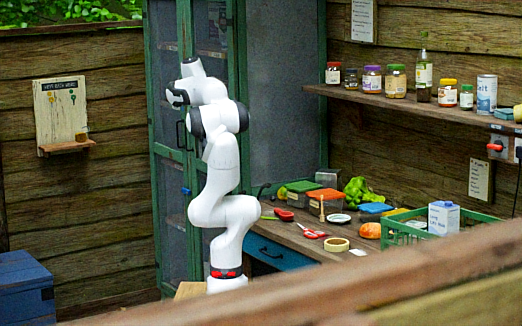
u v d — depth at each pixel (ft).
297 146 13.538
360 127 12.968
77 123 15.495
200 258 14.498
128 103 16.106
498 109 10.070
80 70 15.535
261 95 13.053
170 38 15.478
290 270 11.466
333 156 13.884
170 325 2.439
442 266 2.925
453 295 2.962
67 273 16.027
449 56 11.373
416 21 11.814
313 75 13.470
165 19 14.552
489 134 9.917
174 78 15.649
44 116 15.163
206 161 10.014
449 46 11.313
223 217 10.182
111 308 16.552
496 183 10.916
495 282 3.063
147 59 15.235
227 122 9.966
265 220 12.086
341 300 2.724
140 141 16.345
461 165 11.425
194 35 13.762
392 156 12.606
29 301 13.320
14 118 15.056
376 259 2.931
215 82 10.172
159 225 15.831
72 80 15.314
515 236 3.121
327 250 10.752
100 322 2.469
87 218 16.044
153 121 15.428
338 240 10.943
